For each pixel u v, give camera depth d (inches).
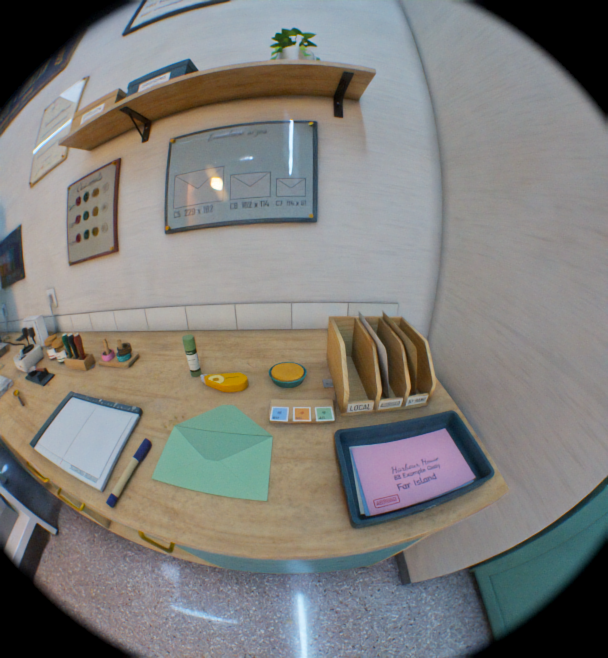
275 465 11.11
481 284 17.16
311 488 9.77
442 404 14.82
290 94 15.35
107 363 17.93
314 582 20.42
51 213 16.75
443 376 24.02
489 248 15.22
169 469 9.77
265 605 15.34
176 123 15.78
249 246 23.04
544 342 9.68
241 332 25.91
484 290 16.80
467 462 9.54
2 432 5.17
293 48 8.97
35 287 21.09
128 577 12.55
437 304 25.55
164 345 22.74
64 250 19.94
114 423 11.45
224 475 10.13
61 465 6.58
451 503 7.52
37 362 15.75
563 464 5.39
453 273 21.67
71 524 15.98
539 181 7.07
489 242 15.04
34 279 20.45
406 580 16.85
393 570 20.68
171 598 12.23
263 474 10.46
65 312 23.91
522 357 12.01
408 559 19.70
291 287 25.04
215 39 9.17
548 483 5.98
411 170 19.74
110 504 6.11
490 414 15.08
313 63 9.50
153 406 14.31
